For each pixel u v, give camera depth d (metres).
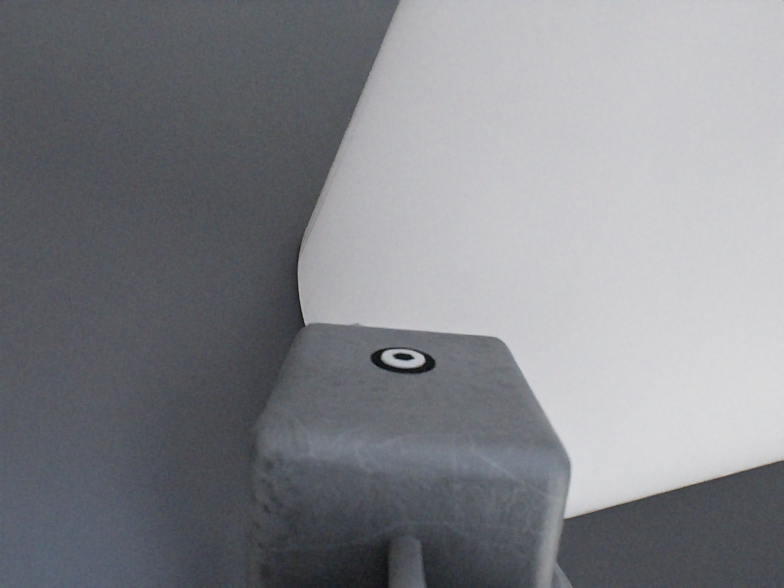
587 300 0.145
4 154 0.242
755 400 0.146
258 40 0.366
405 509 0.056
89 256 0.234
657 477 0.195
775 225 0.112
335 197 0.229
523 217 0.146
